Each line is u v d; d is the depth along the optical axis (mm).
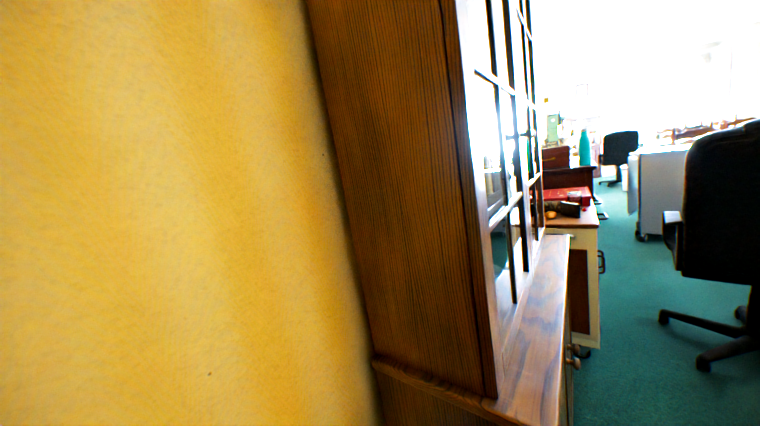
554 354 493
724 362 1167
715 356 1116
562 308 622
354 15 408
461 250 394
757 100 4937
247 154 395
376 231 489
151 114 307
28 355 233
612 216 3377
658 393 1082
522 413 395
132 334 288
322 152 512
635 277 1936
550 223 1229
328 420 503
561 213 1330
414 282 464
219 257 360
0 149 225
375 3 382
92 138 268
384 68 399
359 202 498
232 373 368
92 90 269
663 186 2300
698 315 1466
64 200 252
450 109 354
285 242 441
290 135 456
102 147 274
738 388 1049
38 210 240
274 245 425
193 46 343
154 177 307
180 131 329
